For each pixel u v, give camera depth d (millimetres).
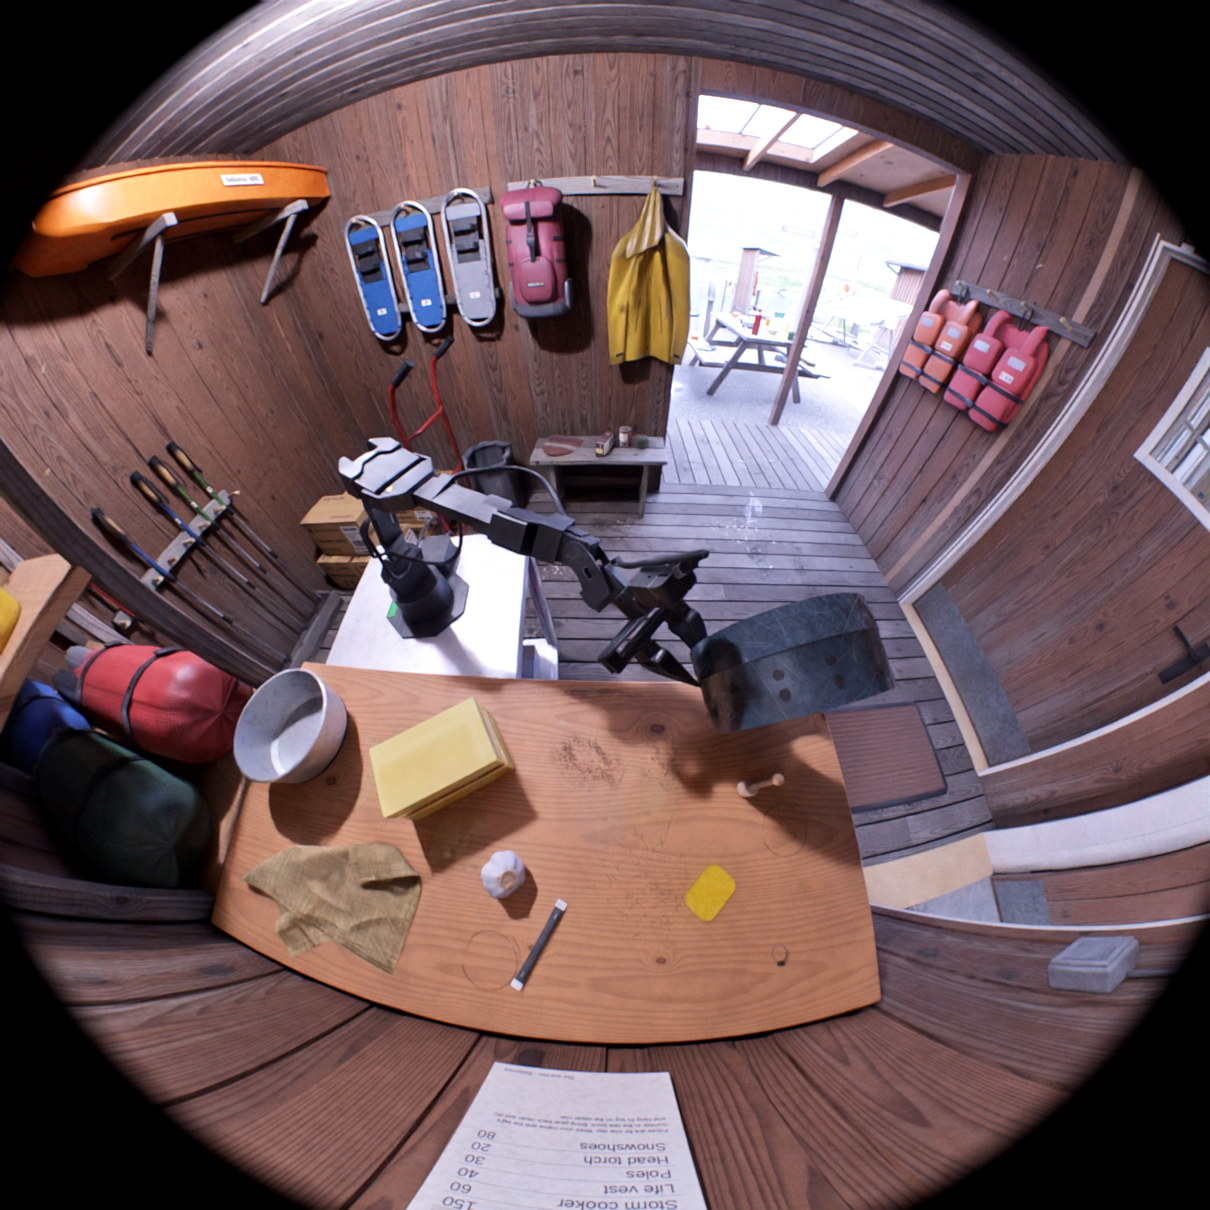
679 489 2343
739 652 297
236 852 298
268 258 948
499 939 284
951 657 1364
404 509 388
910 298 5957
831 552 1941
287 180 620
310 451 1524
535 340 1545
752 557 1909
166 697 293
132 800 211
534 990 252
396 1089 120
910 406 1485
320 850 312
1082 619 725
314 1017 171
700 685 365
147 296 508
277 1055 103
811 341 6523
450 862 333
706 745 424
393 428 1928
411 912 292
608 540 2002
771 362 4821
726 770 402
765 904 302
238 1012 126
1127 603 552
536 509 2205
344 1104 86
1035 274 607
